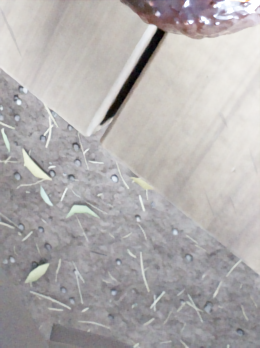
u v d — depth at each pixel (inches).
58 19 16.39
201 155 15.86
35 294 59.20
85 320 58.09
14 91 55.83
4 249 59.48
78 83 16.57
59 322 58.89
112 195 54.66
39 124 55.66
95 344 4.80
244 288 52.38
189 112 15.74
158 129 16.10
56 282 58.30
